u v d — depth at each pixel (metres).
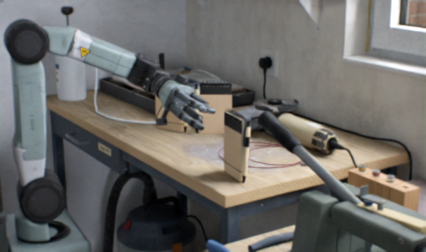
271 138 1.952
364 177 1.567
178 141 1.923
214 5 2.556
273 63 2.297
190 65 2.765
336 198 1.390
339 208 1.281
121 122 2.119
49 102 2.391
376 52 2.037
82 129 2.222
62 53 1.683
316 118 2.170
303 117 2.169
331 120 2.113
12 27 1.629
